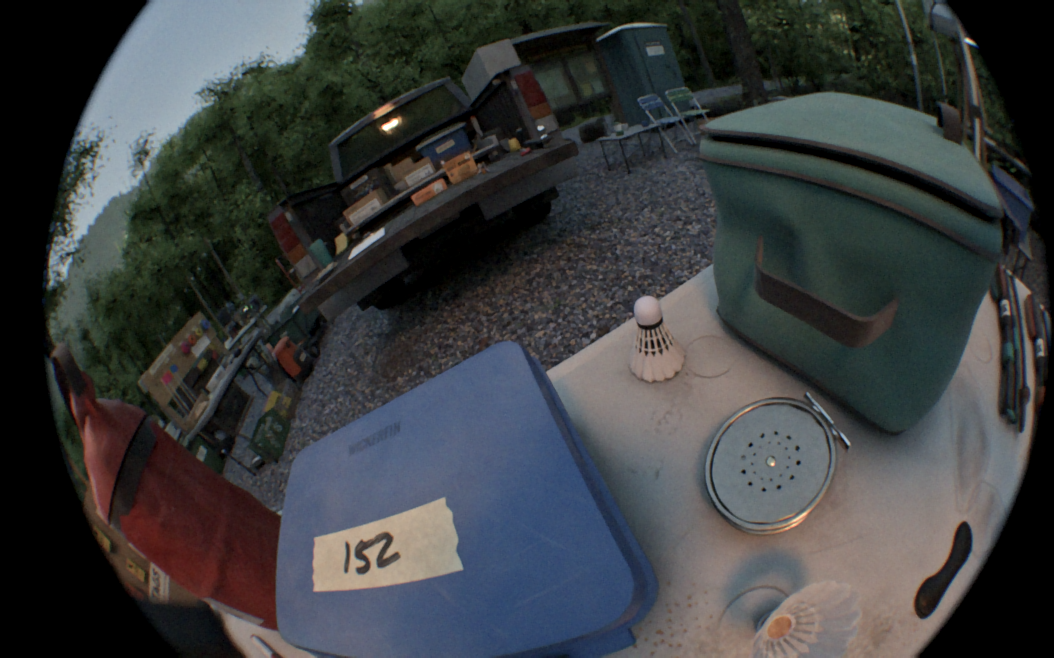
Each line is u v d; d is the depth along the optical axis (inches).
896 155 2.67
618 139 117.62
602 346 14.58
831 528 4.54
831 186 4.52
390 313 107.97
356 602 3.72
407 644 2.91
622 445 10.32
